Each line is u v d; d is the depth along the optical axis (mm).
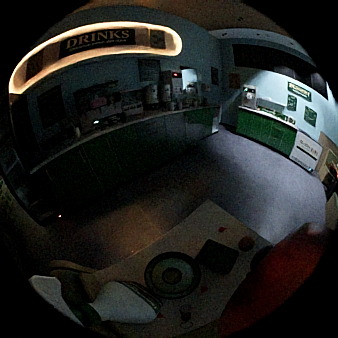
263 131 2166
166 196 1430
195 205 1276
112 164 1323
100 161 1202
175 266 153
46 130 955
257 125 2246
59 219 1067
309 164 1146
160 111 1597
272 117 1769
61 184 943
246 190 1330
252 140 2611
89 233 988
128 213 1247
